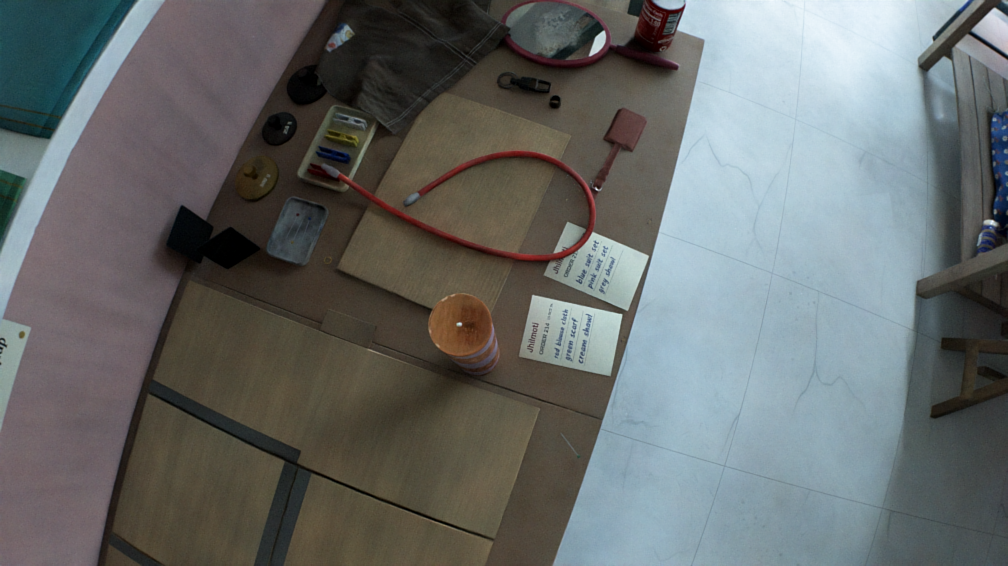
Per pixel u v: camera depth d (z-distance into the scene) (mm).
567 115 820
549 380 737
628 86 833
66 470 581
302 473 693
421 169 795
